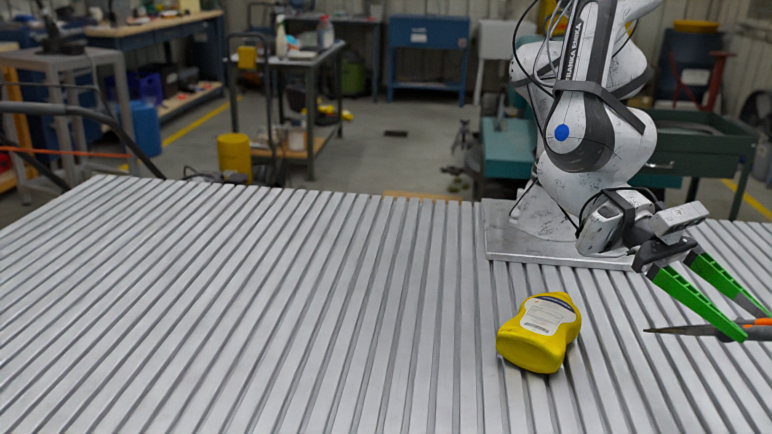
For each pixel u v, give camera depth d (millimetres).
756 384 837
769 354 912
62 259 1117
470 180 4211
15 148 1733
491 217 1322
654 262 768
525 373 857
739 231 1332
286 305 1002
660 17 6307
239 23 6817
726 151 2206
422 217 1352
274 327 938
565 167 806
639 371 857
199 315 958
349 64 6348
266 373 828
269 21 6769
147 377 813
